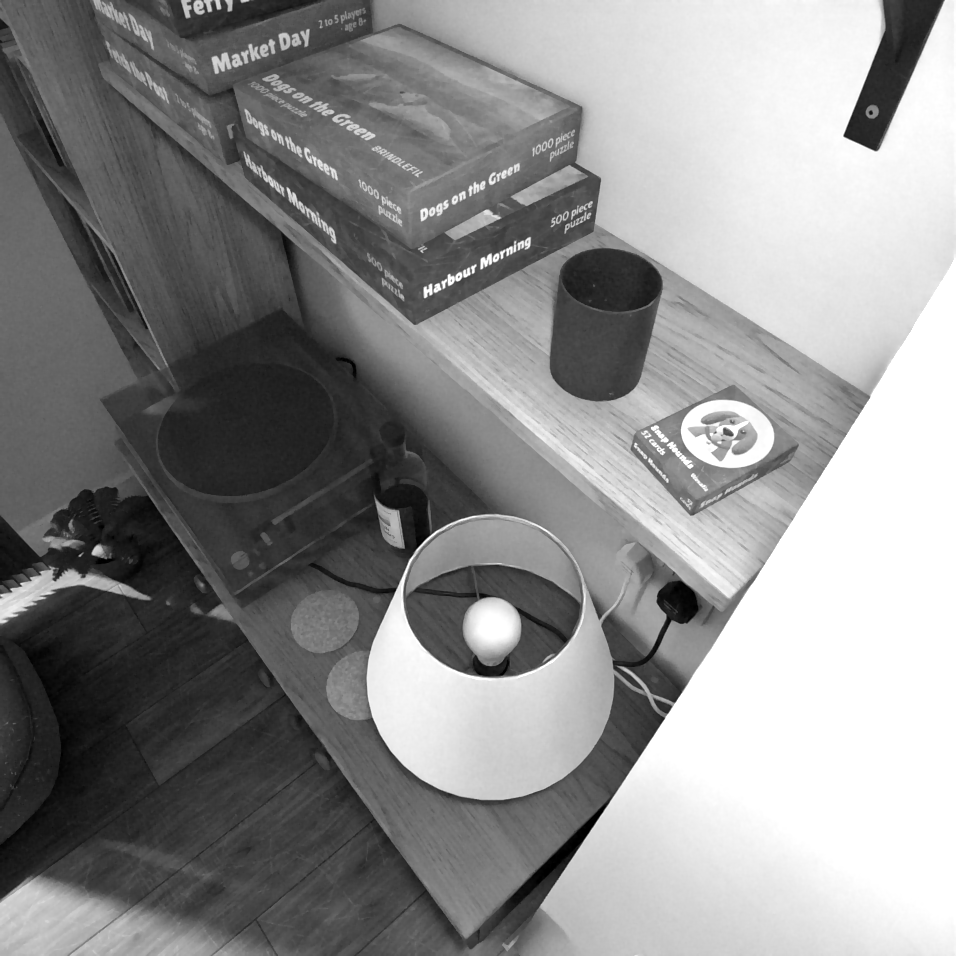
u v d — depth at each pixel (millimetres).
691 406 498
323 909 1508
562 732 688
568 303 473
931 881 196
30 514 1937
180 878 1540
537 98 594
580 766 926
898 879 209
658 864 386
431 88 605
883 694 172
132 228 1070
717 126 513
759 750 234
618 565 913
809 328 544
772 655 200
